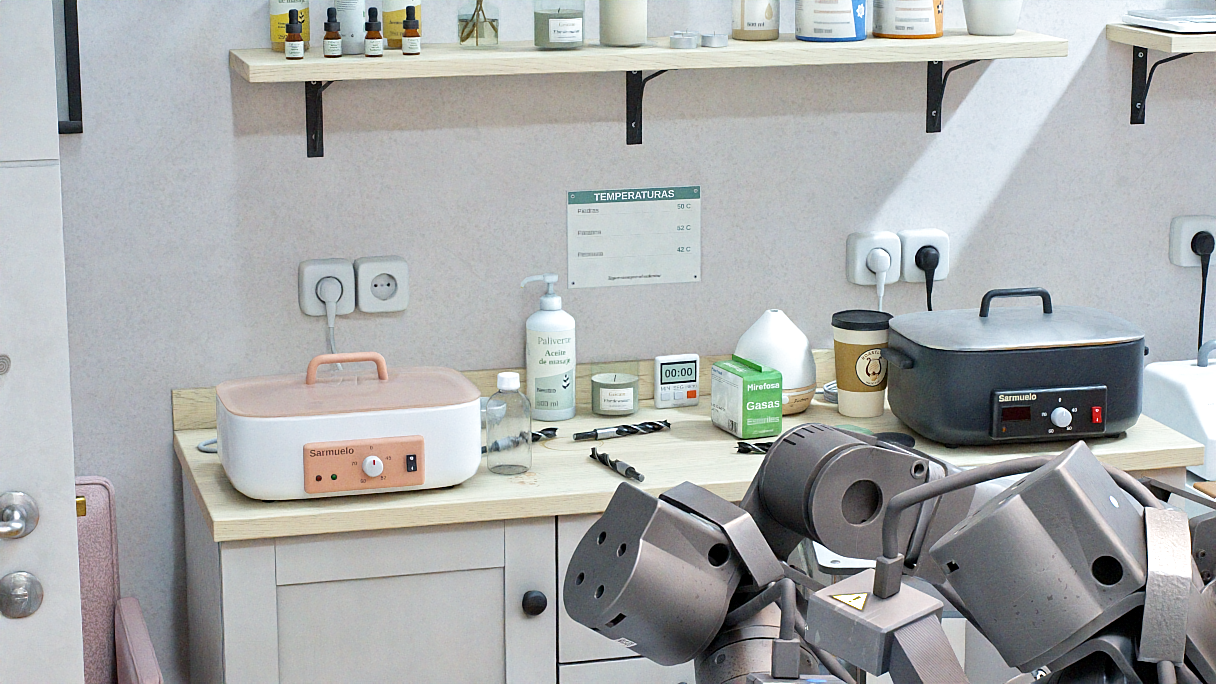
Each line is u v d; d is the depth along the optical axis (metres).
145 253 3.710
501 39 3.783
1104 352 3.626
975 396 3.597
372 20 3.556
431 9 3.747
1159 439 3.692
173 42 3.660
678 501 1.281
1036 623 0.987
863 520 1.303
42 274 2.602
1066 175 4.066
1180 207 4.130
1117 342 3.631
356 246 3.789
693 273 3.933
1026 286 4.087
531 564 3.460
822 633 1.095
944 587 1.304
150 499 3.784
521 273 3.864
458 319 3.852
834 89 3.935
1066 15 4.011
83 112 3.646
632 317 3.924
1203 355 4.032
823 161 3.954
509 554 3.449
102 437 3.747
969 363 3.587
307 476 3.343
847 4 3.742
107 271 3.701
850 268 3.980
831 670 1.256
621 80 3.844
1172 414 3.978
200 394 3.755
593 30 3.817
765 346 3.807
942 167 4.008
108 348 3.723
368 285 3.768
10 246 2.588
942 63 3.970
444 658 3.463
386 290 3.794
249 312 3.767
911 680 1.076
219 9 3.667
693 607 1.249
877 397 3.821
